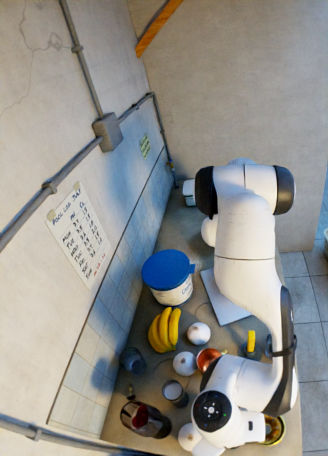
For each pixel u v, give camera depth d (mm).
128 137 1120
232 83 1373
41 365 506
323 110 1348
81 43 733
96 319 752
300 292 1843
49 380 520
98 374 716
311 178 1678
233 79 1356
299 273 1985
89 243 768
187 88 1444
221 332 881
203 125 1590
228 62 1294
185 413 678
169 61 1348
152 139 1468
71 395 574
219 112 1511
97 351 732
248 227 377
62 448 495
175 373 795
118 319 893
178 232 1399
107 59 925
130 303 1006
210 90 1428
